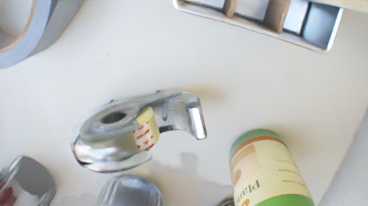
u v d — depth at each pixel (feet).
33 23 0.532
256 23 0.604
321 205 0.987
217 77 0.726
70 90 0.751
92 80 0.738
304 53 0.692
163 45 0.697
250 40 0.686
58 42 0.698
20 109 0.781
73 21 0.675
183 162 0.830
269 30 0.520
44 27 0.536
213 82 0.731
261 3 0.636
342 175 0.904
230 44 0.691
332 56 0.691
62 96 0.759
